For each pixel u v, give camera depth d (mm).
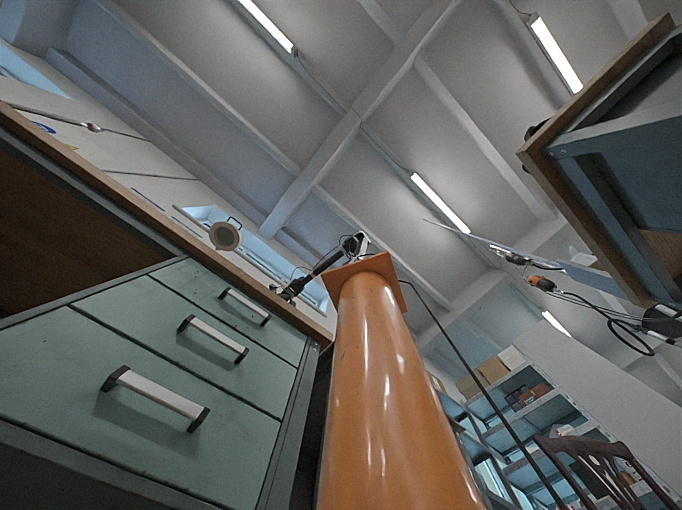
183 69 2037
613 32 2157
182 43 2083
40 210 540
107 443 252
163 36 2063
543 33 1960
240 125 2188
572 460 1515
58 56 2005
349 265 432
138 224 530
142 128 2204
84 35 2043
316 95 2248
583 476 1285
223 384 388
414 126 2364
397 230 2722
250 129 2203
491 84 2264
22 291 617
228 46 2101
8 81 1467
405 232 2733
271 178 2487
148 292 420
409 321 3151
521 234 2787
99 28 2031
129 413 282
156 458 269
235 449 330
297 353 574
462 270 2921
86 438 245
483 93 2287
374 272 433
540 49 2071
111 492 237
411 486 113
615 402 1356
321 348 691
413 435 138
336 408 176
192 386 353
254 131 2233
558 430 1472
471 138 2419
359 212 2638
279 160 2301
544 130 502
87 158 1437
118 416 274
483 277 2887
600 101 452
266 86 2211
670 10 2116
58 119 653
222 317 495
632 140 358
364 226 2686
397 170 2472
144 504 245
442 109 2322
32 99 1498
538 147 510
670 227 458
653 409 1233
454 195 2608
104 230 558
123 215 519
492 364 2099
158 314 402
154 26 2038
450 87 2143
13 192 525
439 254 2839
